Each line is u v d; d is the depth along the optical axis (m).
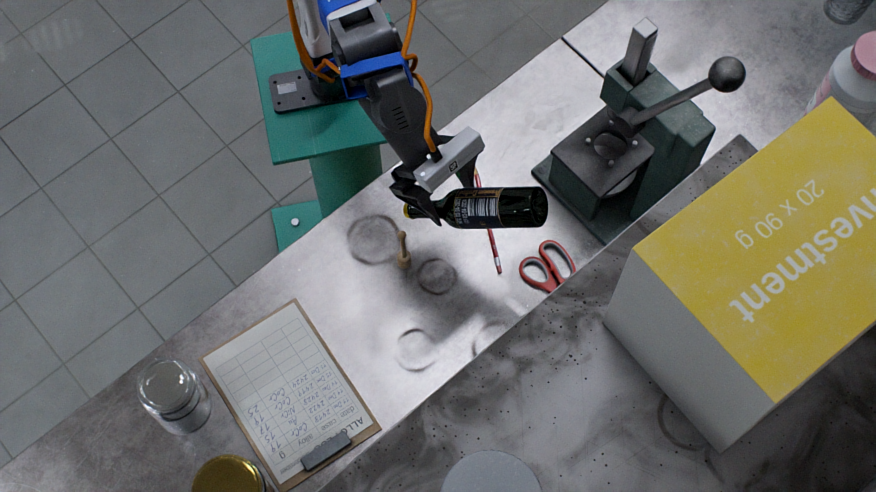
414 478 0.926
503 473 0.849
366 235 1.622
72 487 1.483
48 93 2.738
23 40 2.800
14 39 2.801
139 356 2.470
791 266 0.815
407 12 2.821
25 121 2.708
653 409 0.947
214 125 2.698
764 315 0.800
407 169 1.393
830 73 1.547
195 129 2.694
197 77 2.752
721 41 1.746
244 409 1.518
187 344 1.560
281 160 1.757
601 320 0.979
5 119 2.711
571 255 1.607
